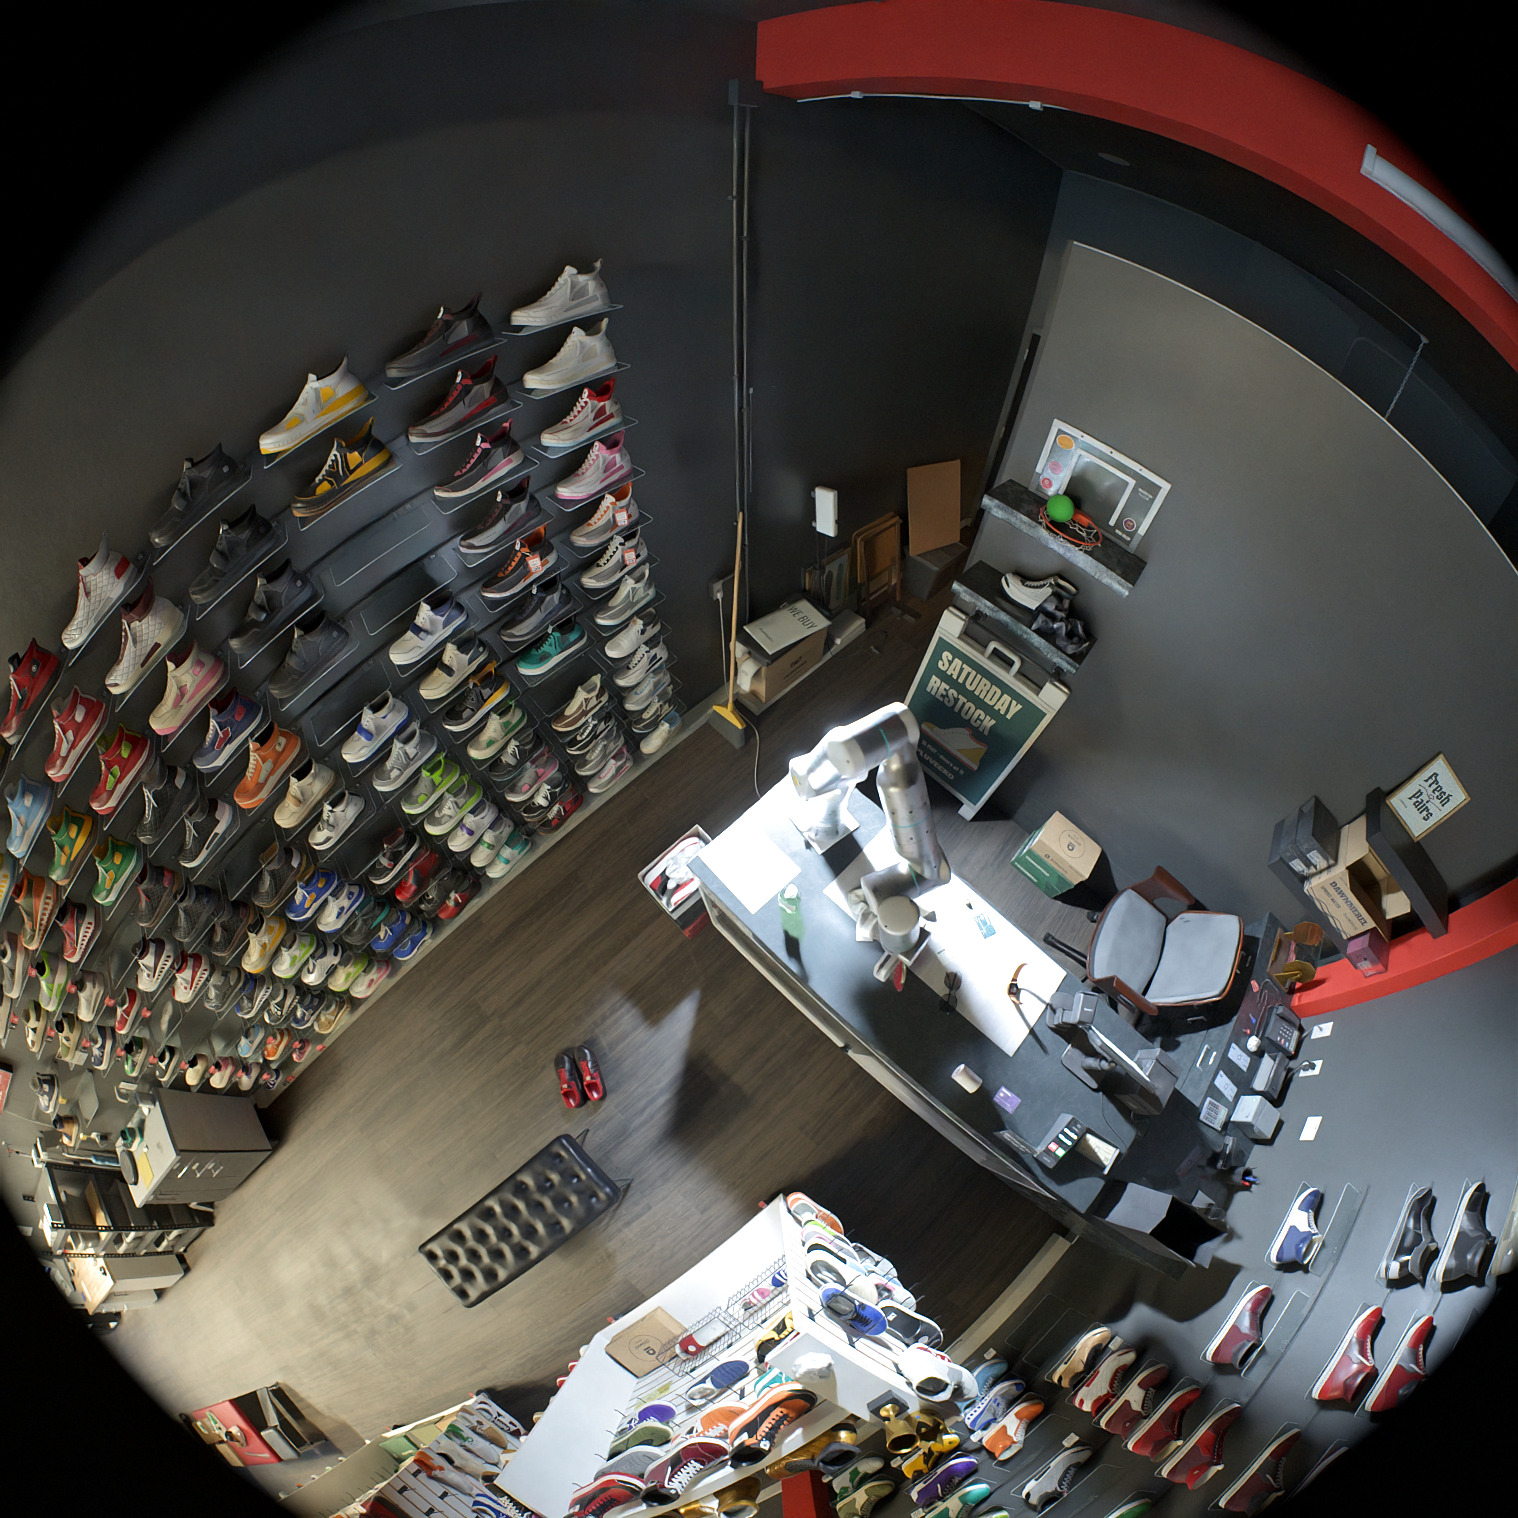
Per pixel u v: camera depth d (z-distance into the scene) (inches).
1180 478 45.11
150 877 31.02
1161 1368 21.76
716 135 30.52
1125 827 88.45
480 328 33.12
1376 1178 19.24
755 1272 62.45
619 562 71.31
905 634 144.80
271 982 57.60
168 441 16.92
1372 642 34.01
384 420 35.88
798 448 88.63
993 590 74.14
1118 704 74.59
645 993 93.78
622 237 37.62
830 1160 78.50
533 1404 41.69
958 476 130.96
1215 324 28.36
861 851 67.17
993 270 80.82
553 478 58.15
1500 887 19.74
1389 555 26.93
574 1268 63.28
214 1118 48.22
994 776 101.41
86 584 13.90
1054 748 92.05
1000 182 57.09
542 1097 81.33
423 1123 74.52
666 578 88.56
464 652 60.21
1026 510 59.30
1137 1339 31.20
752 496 89.67
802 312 63.73
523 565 58.50
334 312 23.04
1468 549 16.44
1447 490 15.86
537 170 24.47
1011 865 109.77
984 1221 70.65
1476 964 21.15
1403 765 35.54
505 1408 39.23
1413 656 29.20
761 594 114.57
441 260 26.92
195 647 28.82
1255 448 34.78
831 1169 77.57
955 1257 66.89
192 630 29.83
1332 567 34.59
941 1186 75.21
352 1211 59.39
